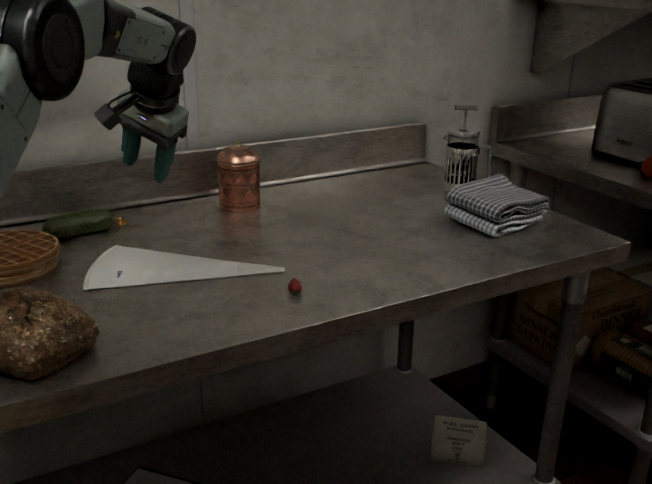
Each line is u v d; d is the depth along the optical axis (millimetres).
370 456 1805
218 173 1590
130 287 1238
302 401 2017
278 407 1989
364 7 1788
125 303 1183
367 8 1793
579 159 1969
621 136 1921
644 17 2302
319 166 1842
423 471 1756
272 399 2069
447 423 1792
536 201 1514
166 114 1054
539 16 2068
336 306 1186
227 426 1907
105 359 1023
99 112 994
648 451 1890
